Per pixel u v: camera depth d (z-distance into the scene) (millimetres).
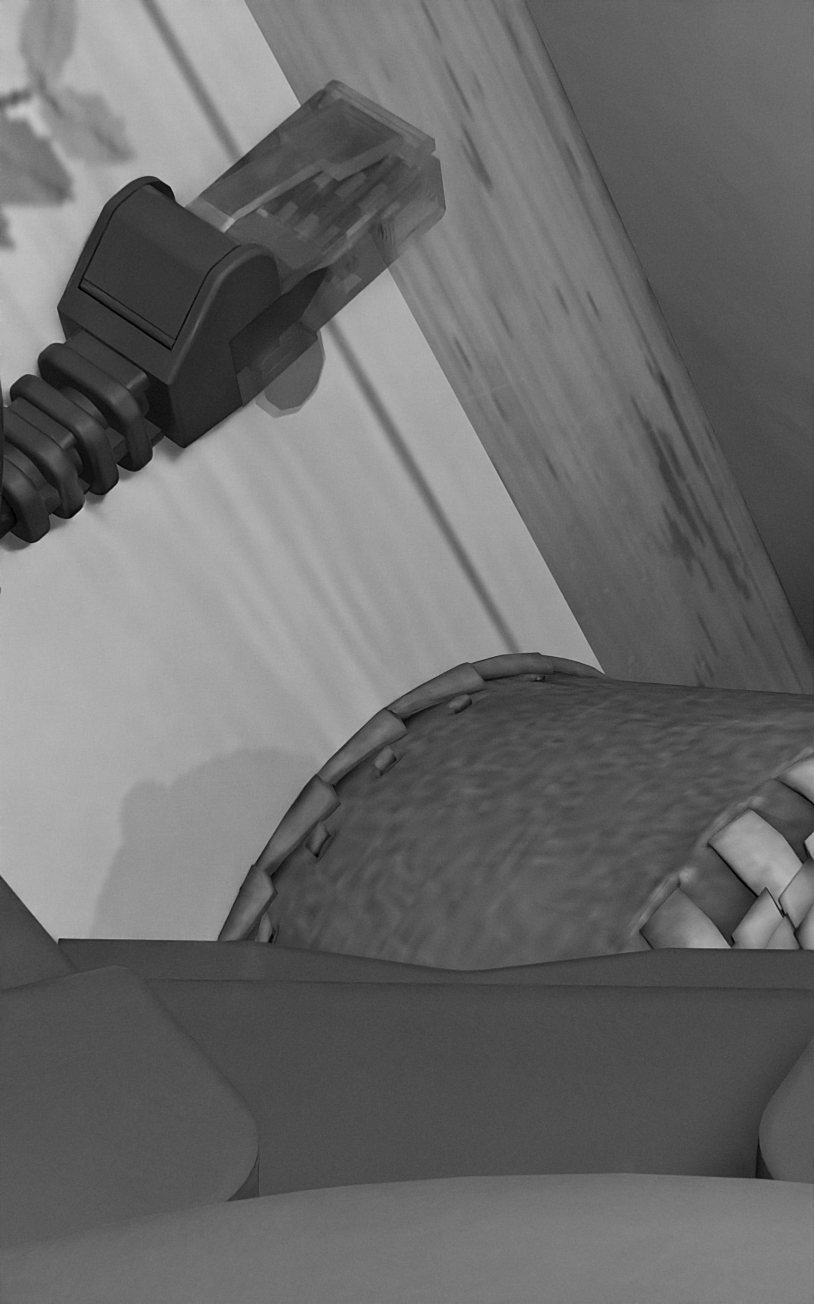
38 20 220
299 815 264
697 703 259
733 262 300
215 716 255
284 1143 106
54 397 222
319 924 257
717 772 243
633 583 292
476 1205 56
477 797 254
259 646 256
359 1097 108
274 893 262
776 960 120
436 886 249
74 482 222
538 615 282
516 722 263
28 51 220
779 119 276
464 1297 53
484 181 260
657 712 258
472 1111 108
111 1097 92
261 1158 105
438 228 258
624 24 280
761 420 321
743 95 277
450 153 256
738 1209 56
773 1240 55
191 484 245
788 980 119
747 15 267
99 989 98
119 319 223
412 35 249
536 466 277
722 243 299
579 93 294
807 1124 92
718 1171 105
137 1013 96
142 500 241
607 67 287
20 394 223
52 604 238
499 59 257
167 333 221
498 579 277
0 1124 90
